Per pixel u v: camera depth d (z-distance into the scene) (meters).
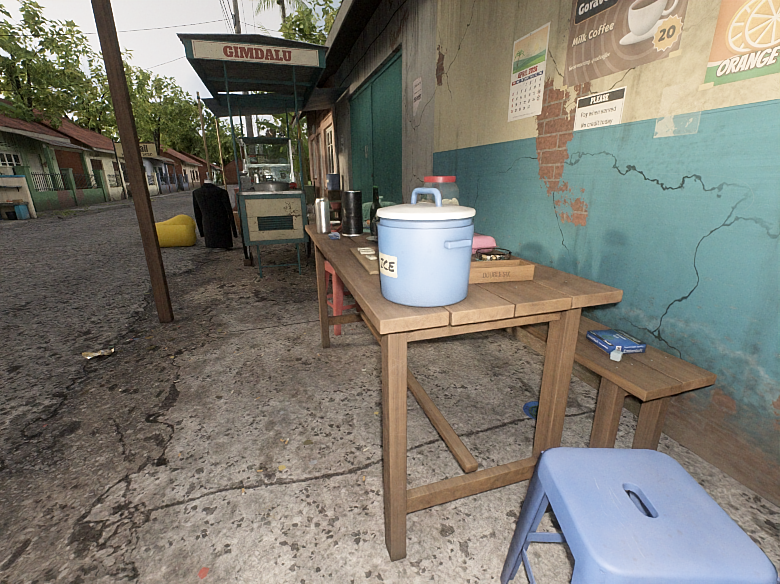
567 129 1.803
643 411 1.246
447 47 2.846
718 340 1.263
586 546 0.576
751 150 1.125
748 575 0.528
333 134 7.892
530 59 1.996
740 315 1.195
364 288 0.903
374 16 4.462
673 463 0.733
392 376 0.830
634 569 0.537
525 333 2.271
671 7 1.301
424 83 3.306
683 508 0.635
